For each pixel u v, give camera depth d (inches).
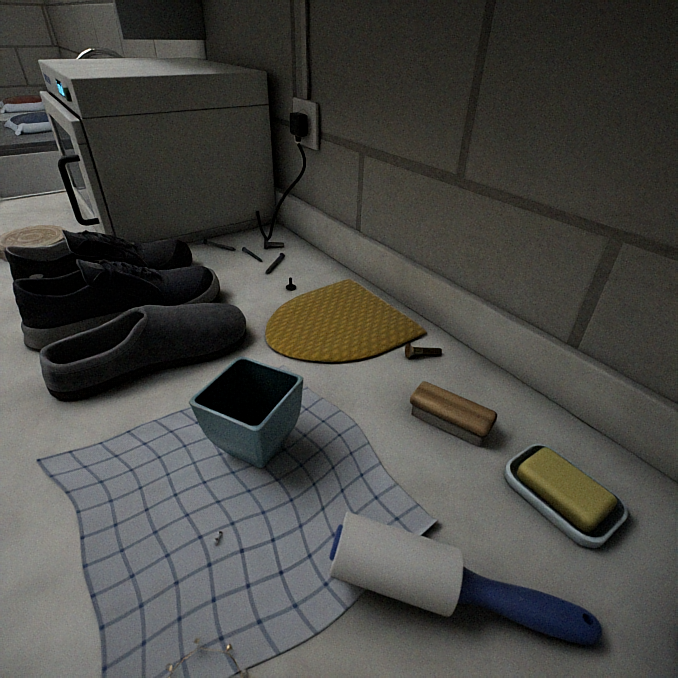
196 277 28.70
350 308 29.22
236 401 20.07
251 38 36.99
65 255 28.26
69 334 25.35
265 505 17.59
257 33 35.99
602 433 21.10
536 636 14.04
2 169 66.00
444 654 13.58
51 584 15.00
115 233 34.26
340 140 31.67
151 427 20.70
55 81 34.01
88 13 79.37
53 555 15.81
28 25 112.69
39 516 17.02
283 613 14.39
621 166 17.43
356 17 26.50
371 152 29.36
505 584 14.26
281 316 28.20
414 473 19.02
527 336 22.78
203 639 13.75
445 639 13.91
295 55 32.79
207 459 19.31
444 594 13.35
